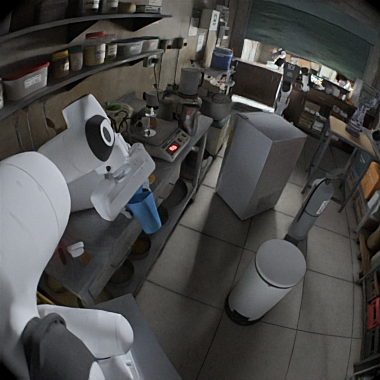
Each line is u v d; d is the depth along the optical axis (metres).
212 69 3.293
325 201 1.774
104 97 1.482
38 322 0.125
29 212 0.147
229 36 3.941
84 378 0.106
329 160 3.459
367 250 1.977
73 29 0.851
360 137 2.190
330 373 1.105
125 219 0.929
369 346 1.106
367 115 3.266
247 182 1.985
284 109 3.914
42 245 0.156
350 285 1.746
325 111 3.957
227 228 2.105
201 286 1.651
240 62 4.110
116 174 0.560
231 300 1.503
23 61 0.714
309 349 1.293
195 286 1.644
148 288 1.573
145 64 1.414
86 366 0.118
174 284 1.632
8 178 0.143
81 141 0.365
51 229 0.174
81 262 0.723
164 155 1.228
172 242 1.908
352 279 1.799
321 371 1.133
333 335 1.370
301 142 1.865
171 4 1.641
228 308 1.527
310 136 4.018
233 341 1.348
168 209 1.908
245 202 2.073
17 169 0.159
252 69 4.118
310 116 3.969
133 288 1.364
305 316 1.516
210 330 1.398
